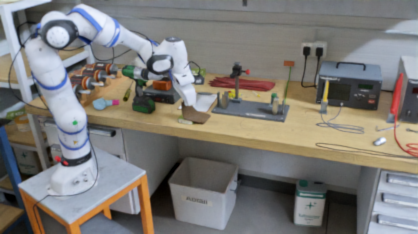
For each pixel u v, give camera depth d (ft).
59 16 4.282
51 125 6.399
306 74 7.061
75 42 8.451
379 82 5.654
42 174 5.507
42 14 8.397
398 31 6.156
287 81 7.101
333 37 6.605
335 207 8.031
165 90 6.273
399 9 6.067
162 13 7.449
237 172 7.786
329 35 6.612
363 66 6.166
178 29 7.492
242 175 8.627
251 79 7.238
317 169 7.625
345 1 6.281
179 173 7.783
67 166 5.046
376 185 5.136
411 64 5.687
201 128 5.511
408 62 5.770
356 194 7.882
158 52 4.920
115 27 4.547
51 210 4.829
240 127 5.513
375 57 6.529
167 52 4.937
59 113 4.589
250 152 7.966
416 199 4.911
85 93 6.207
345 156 4.883
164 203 8.259
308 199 7.231
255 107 6.007
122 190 5.243
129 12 7.675
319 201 7.215
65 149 4.982
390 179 4.827
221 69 7.582
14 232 7.543
